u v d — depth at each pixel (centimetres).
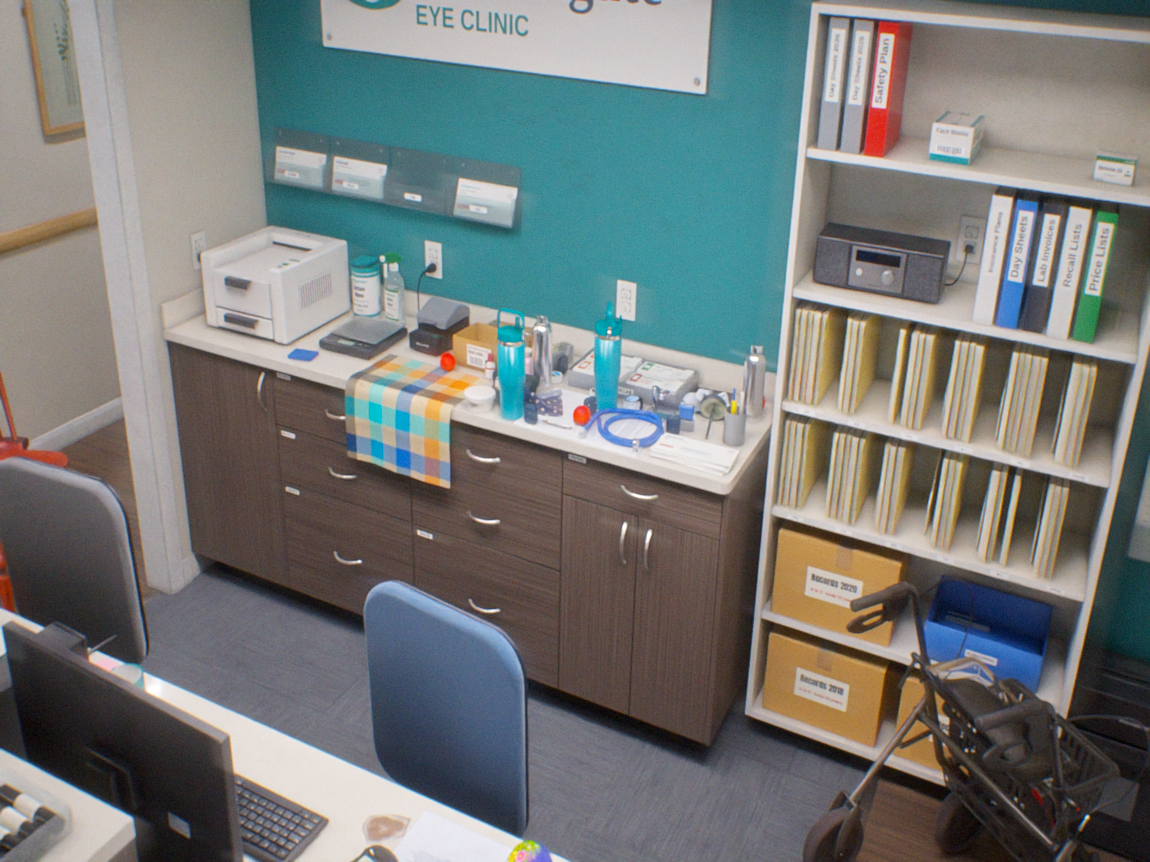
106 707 181.8
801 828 327.1
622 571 334.6
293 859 206.8
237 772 227.1
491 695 223.9
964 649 319.5
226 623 404.1
